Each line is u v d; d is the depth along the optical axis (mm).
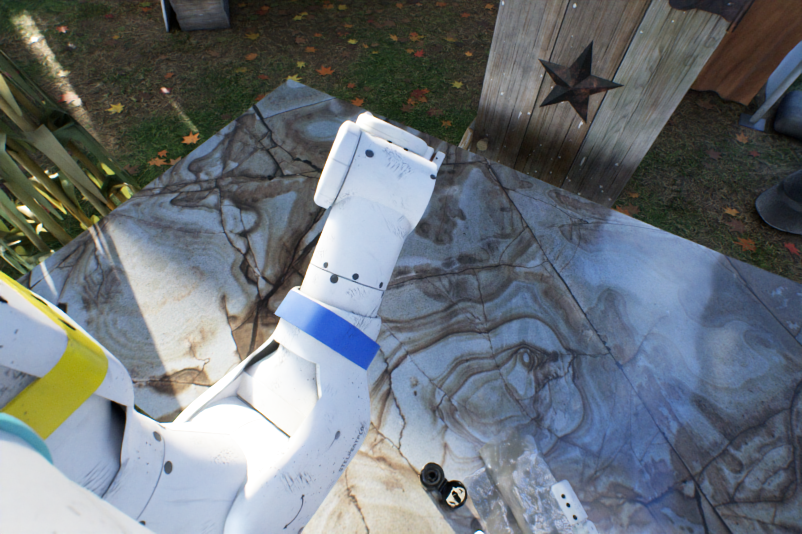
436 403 593
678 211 1916
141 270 705
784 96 2354
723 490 541
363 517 512
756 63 2059
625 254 754
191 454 291
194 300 675
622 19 845
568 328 666
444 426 576
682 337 663
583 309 687
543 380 617
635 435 576
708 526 518
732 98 2208
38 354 163
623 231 784
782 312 694
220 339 639
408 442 563
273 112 957
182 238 746
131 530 108
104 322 649
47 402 175
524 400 599
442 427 575
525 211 806
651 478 546
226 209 787
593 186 1150
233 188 818
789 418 596
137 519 248
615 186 1116
